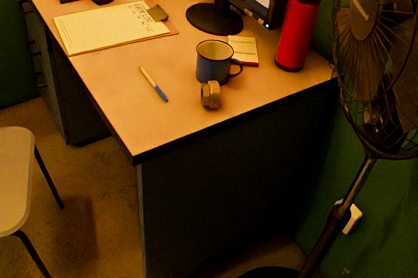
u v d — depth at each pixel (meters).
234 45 1.096
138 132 0.850
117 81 0.964
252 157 1.082
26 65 1.875
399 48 0.504
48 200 1.601
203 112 0.908
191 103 0.927
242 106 0.933
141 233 1.052
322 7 1.045
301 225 1.478
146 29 1.129
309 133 1.182
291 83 1.011
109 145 1.837
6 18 1.666
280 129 1.069
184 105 0.920
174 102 0.925
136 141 0.831
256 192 1.238
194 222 1.140
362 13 0.522
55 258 1.427
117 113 0.885
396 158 0.520
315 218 1.391
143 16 1.181
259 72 1.032
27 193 1.072
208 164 0.984
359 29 0.536
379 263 1.175
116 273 1.410
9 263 1.391
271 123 1.024
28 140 1.206
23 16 1.707
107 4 1.232
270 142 1.084
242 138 0.993
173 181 0.948
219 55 1.000
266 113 0.980
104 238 1.505
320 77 1.041
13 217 1.013
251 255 1.502
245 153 1.048
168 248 1.158
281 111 1.013
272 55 1.093
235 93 0.964
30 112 1.950
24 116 1.928
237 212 1.256
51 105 1.765
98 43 1.065
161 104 0.917
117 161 1.775
